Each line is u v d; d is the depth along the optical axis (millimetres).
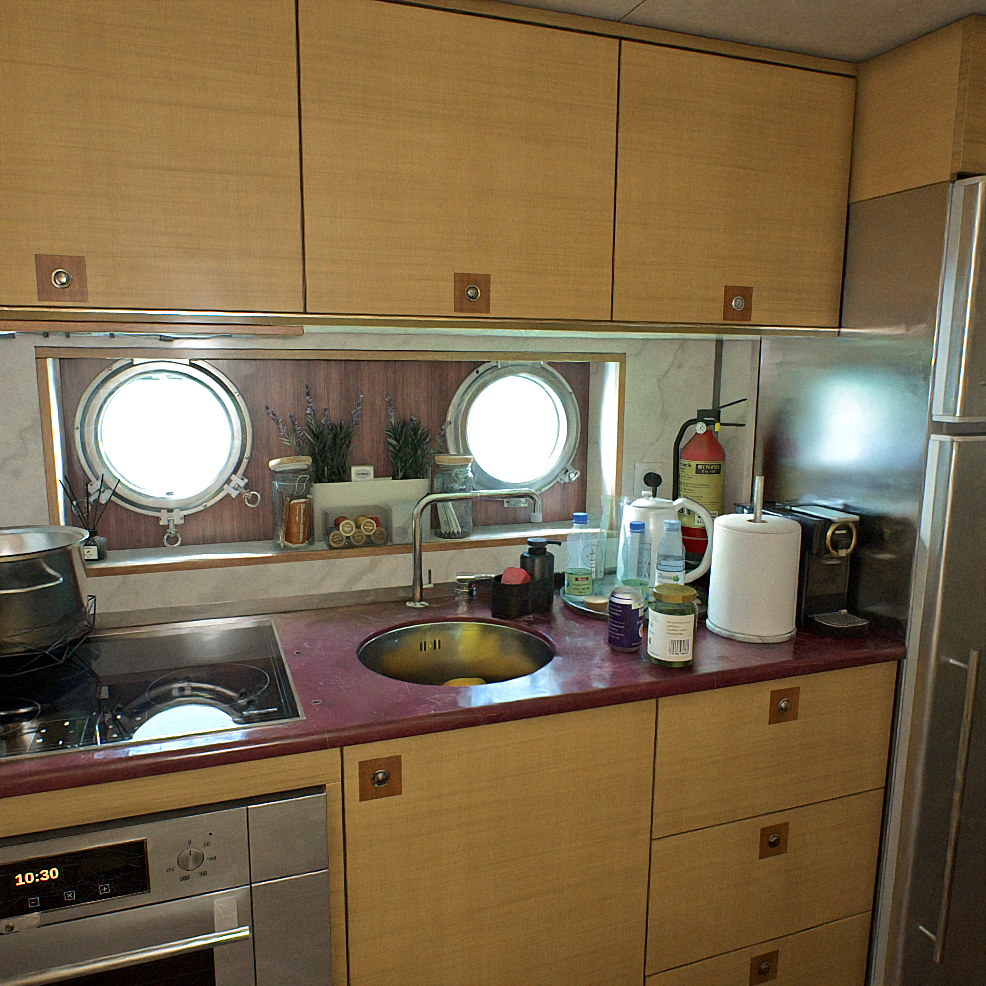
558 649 1545
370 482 1883
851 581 1711
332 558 1784
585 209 1466
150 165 1215
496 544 1915
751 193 1579
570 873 1409
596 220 1477
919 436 1530
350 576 1807
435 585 1876
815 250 1652
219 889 1180
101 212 1202
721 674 1436
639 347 1964
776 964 1621
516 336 1825
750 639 1586
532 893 1388
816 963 1661
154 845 1131
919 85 1487
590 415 2107
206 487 1781
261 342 1662
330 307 1339
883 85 1564
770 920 1595
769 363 1920
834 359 1724
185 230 1246
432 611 1776
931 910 1646
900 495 1579
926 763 1569
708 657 1507
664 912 1497
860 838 1646
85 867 1101
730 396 2023
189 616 1696
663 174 1508
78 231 1196
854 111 1635
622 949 1477
